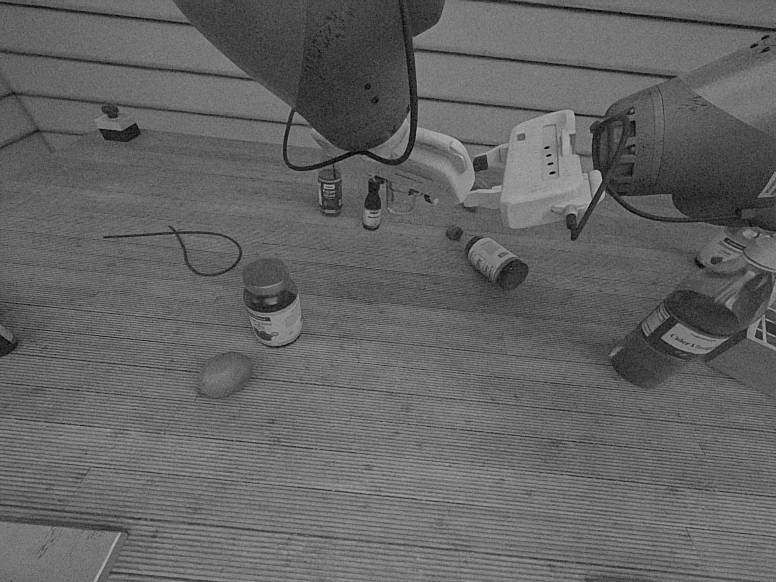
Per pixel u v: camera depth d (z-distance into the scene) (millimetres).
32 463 367
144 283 565
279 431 411
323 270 623
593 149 328
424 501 371
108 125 894
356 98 232
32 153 1130
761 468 426
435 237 725
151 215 701
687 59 867
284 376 464
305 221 729
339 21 173
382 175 398
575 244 748
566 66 903
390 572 326
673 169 296
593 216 842
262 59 193
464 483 387
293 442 404
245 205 754
